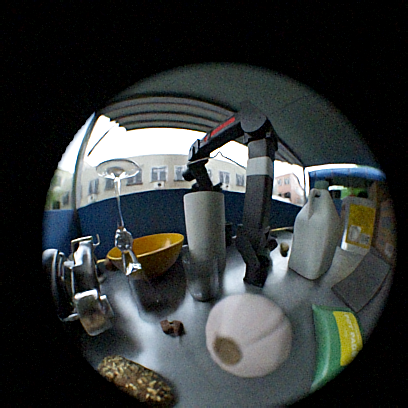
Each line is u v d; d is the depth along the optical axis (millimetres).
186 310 153
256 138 129
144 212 381
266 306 70
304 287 176
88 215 219
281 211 891
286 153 859
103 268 243
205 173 298
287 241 532
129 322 100
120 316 103
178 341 94
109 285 170
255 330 54
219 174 8910
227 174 9300
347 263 200
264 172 140
